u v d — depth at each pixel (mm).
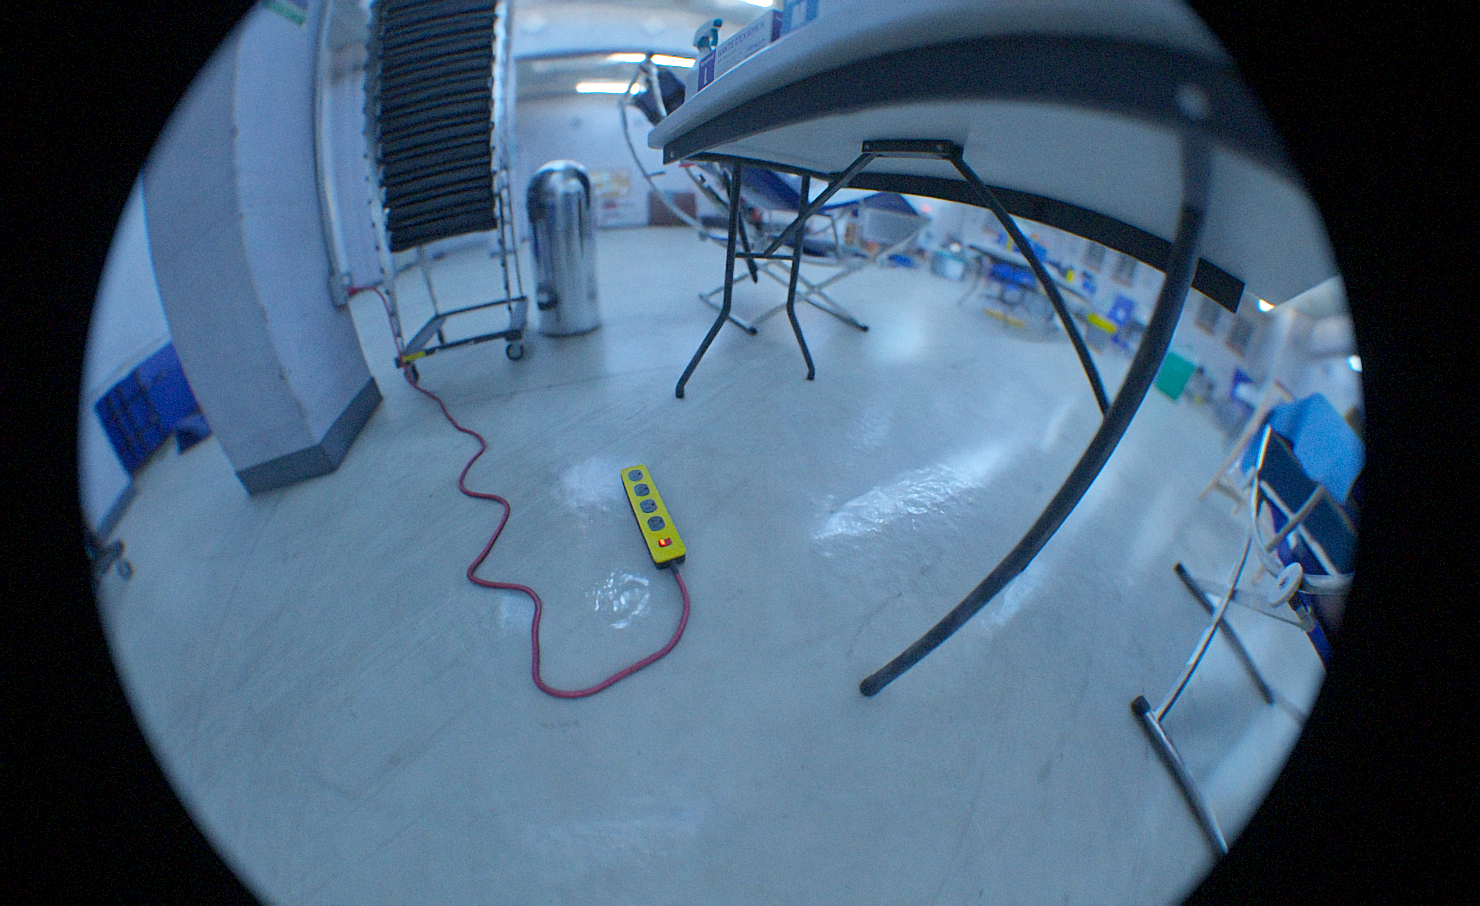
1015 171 336
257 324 355
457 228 883
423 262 1126
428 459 742
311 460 596
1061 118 139
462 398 988
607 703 394
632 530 643
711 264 3222
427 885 125
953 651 460
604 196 8541
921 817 263
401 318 1880
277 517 483
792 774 332
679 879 218
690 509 697
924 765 322
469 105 638
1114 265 7595
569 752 331
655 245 4665
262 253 308
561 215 1118
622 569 573
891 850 235
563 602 509
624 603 523
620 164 8160
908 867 210
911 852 227
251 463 473
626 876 214
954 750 331
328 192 2268
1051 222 394
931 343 1787
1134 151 107
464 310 1412
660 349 1339
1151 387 2688
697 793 310
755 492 747
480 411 931
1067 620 471
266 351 400
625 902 186
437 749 282
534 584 527
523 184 6043
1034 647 441
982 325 2576
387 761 238
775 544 640
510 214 1184
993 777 284
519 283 1436
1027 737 317
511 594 504
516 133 6405
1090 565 574
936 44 125
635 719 381
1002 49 90
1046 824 195
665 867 230
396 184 688
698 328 1566
